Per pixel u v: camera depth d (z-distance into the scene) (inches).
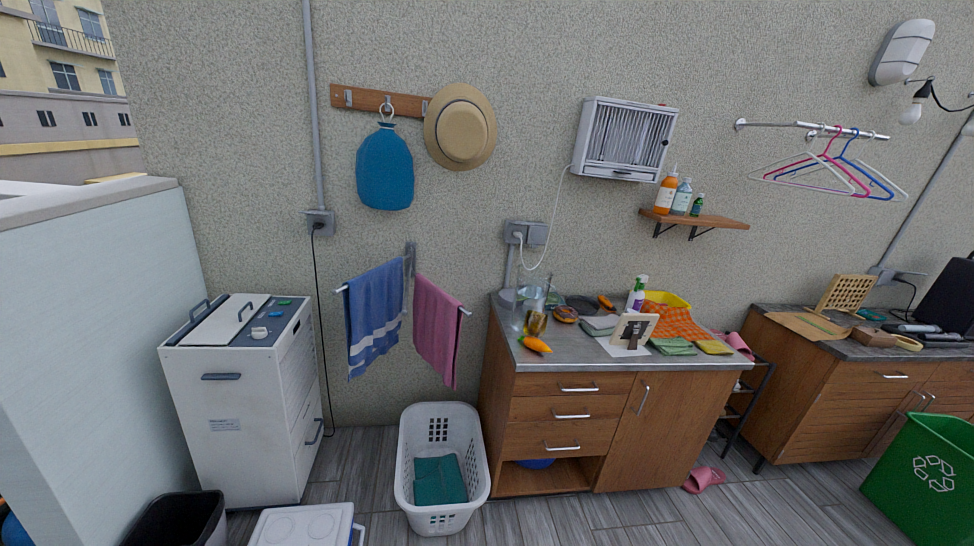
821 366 59.76
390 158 46.77
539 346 45.24
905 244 72.62
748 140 57.40
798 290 73.27
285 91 44.58
